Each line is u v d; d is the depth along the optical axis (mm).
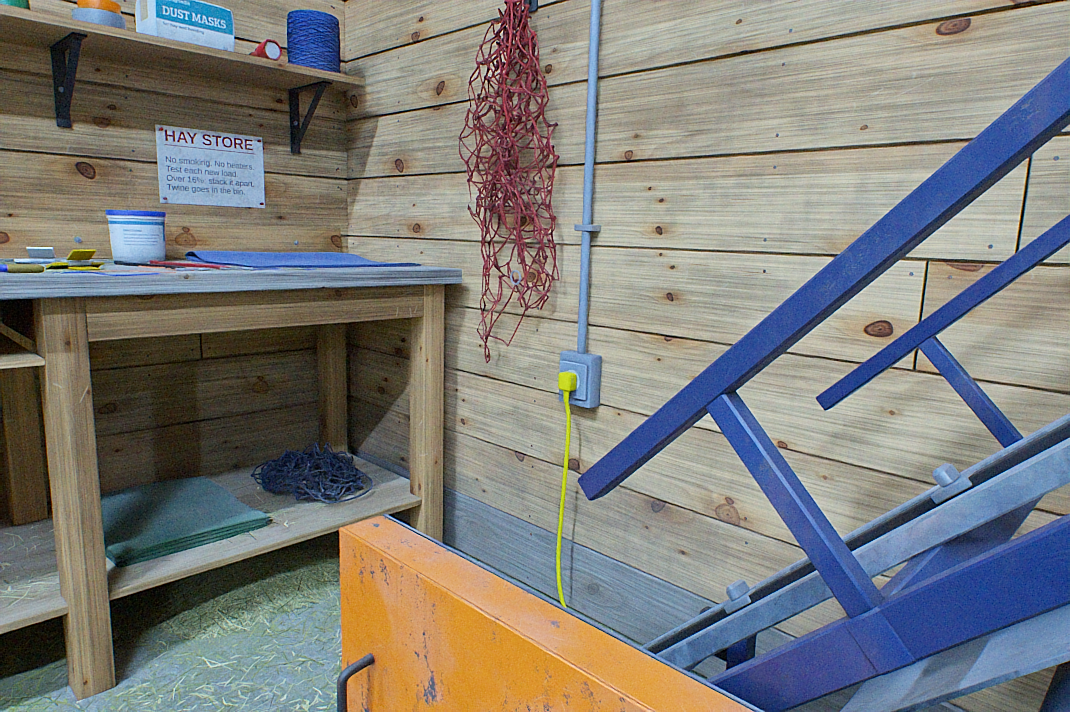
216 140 2029
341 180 2335
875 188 1191
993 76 1058
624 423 1624
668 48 1442
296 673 1521
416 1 1997
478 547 2054
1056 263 1030
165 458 2058
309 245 2260
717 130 1384
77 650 1395
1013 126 401
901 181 1161
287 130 2179
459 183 1946
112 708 1394
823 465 1304
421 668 750
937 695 593
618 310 1603
